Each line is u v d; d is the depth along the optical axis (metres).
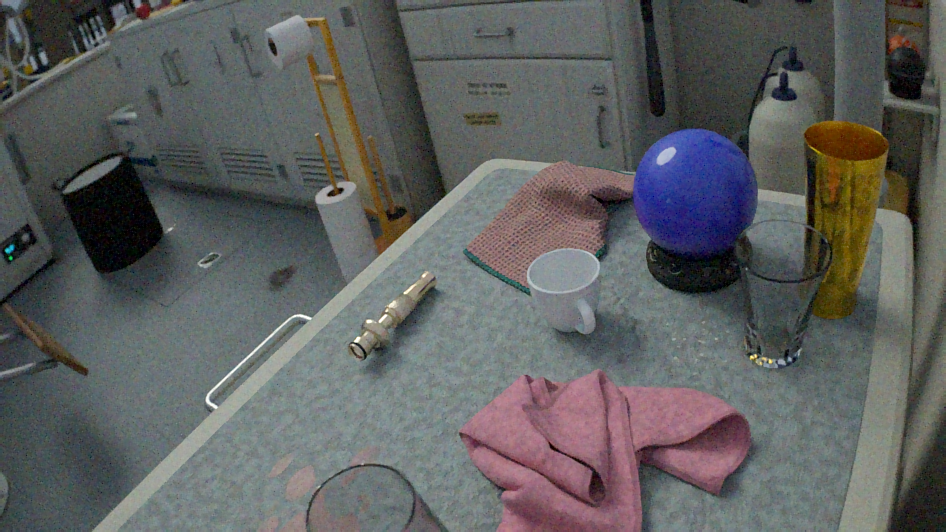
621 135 1.525
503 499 0.406
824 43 1.468
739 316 0.523
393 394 0.541
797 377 0.449
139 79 2.520
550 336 0.560
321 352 0.609
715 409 0.419
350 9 1.628
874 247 0.547
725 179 0.498
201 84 2.249
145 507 0.474
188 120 2.456
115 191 2.182
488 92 1.660
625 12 1.407
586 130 1.561
